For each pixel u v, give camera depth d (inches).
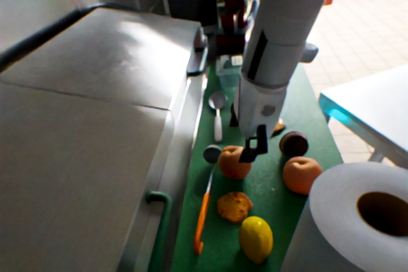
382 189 8.33
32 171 13.24
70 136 15.41
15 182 12.65
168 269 16.97
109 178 13.46
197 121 29.01
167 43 27.15
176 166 19.99
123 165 14.21
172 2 43.27
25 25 24.46
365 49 105.39
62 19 29.60
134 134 16.16
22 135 15.03
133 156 14.78
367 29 119.40
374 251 6.98
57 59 22.06
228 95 31.07
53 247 10.58
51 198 12.22
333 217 7.91
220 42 40.65
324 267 8.29
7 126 15.44
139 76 21.49
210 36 47.83
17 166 13.37
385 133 21.72
